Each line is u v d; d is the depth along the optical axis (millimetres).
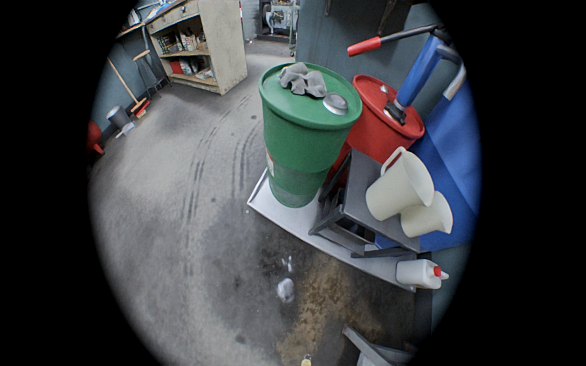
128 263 467
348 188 345
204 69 1505
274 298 530
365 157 408
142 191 725
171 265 534
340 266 611
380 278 549
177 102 1343
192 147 966
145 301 400
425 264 398
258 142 1015
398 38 217
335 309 502
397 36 215
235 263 598
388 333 405
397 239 270
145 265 494
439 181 279
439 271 323
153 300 417
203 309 461
